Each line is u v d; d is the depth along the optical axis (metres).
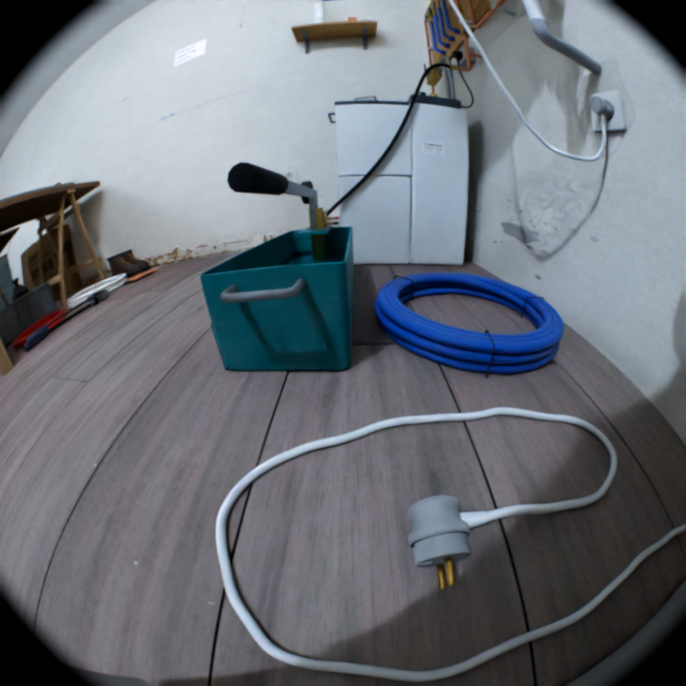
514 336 0.303
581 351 0.342
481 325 0.433
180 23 0.446
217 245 1.378
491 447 0.213
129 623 0.056
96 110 0.679
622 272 0.265
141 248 1.344
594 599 0.061
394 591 0.116
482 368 0.306
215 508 0.167
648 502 0.104
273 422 0.256
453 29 0.411
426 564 0.120
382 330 0.426
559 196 0.384
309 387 0.305
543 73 0.247
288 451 0.215
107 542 0.109
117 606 0.064
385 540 0.150
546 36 0.108
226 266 0.333
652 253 0.191
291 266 0.261
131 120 0.840
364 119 0.587
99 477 0.164
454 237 0.777
